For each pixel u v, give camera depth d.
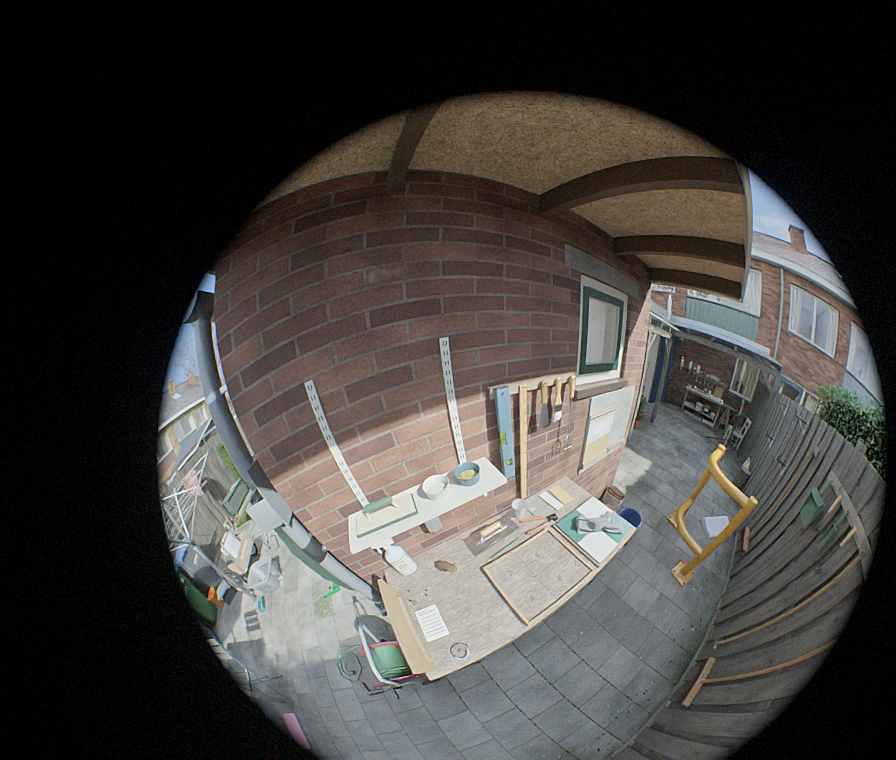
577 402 1.057
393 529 0.521
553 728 0.468
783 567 0.421
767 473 1.290
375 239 0.219
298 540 0.423
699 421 4.268
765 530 0.887
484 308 0.536
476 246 0.389
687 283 0.715
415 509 0.579
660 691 0.536
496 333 0.610
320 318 0.255
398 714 0.406
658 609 1.146
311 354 0.285
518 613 0.641
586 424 1.214
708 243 0.267
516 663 0.938
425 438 0.643
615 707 0.537
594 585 1.451
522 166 0.162
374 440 0.526
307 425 0.353
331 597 1.058
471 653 0.503
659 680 0.620
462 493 0.659
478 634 0.573
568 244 0.525
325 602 0.989
